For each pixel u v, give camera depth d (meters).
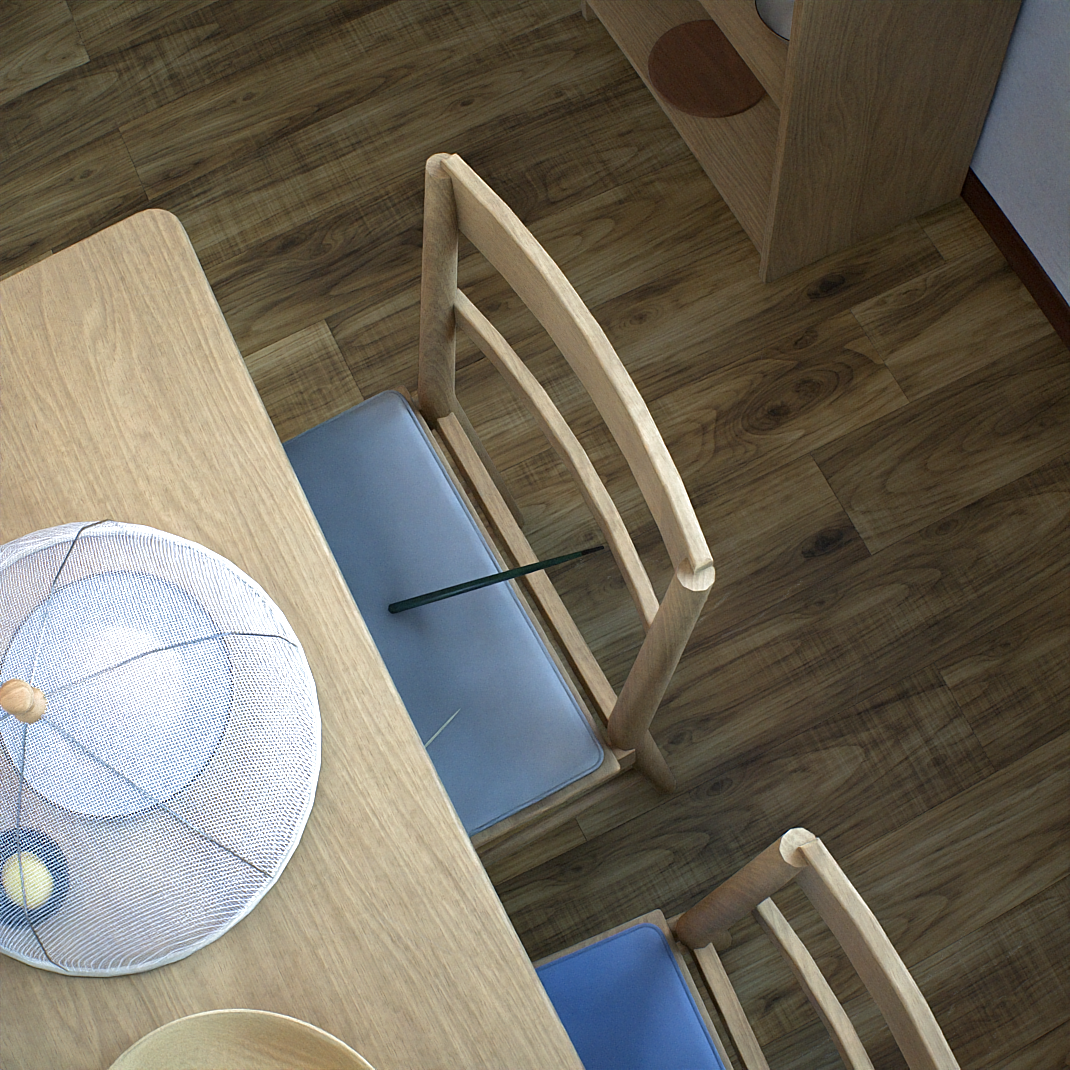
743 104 1.921
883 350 1.867
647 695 1.170
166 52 2.113
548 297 1.069
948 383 1.846
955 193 1.919
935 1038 0.857
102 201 2.028
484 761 1.282
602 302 1.915
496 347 1.245
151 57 2.112
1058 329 1.851
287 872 1.000
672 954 1.223
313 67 2.080
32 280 1.175
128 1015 0.972
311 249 1.973
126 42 2.127
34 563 1.090
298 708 1.039
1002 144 1.770
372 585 1.339
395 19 2.100
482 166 1.999
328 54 2.086
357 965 0.976
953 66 1.605
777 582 1.774
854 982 1.610
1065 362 1.845
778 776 1.697
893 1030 0.937
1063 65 1.541
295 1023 0.933
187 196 2.019
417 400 1.444
